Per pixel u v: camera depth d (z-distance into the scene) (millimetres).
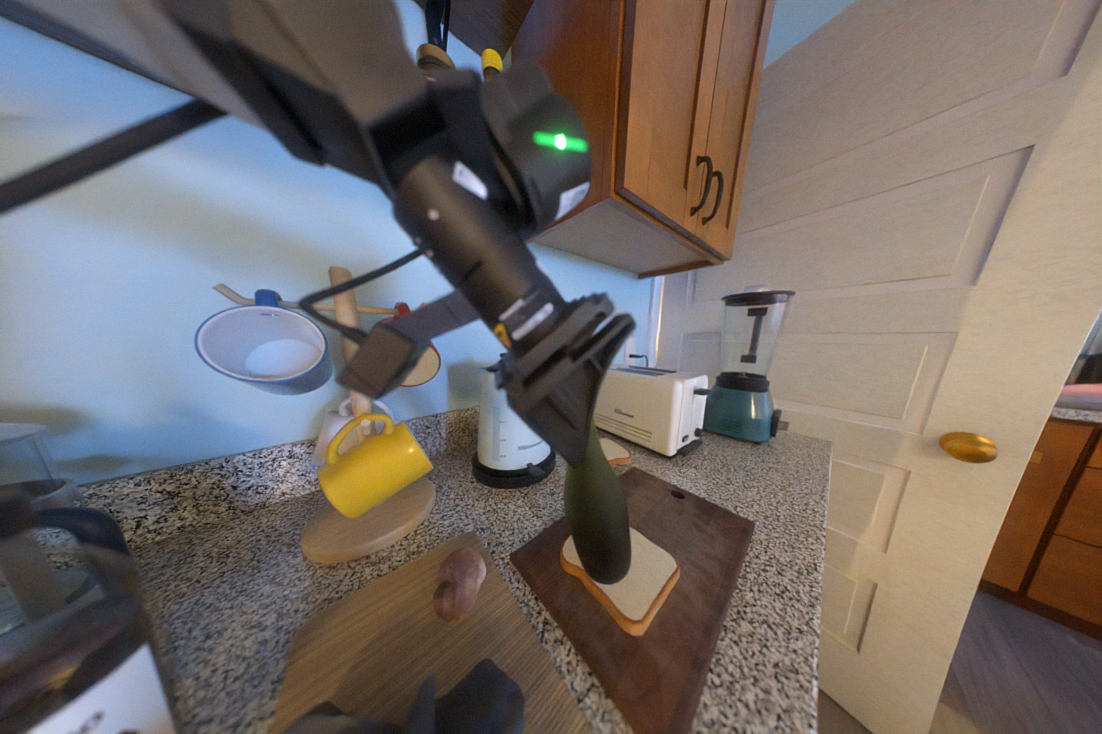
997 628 1080
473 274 138
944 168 583
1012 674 947
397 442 302
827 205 718
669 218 494
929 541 648
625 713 181
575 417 180
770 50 1132
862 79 661
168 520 345
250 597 268
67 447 305
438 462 528
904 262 631
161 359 331
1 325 277
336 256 417
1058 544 1041
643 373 587
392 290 473
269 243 371
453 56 486
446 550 313
